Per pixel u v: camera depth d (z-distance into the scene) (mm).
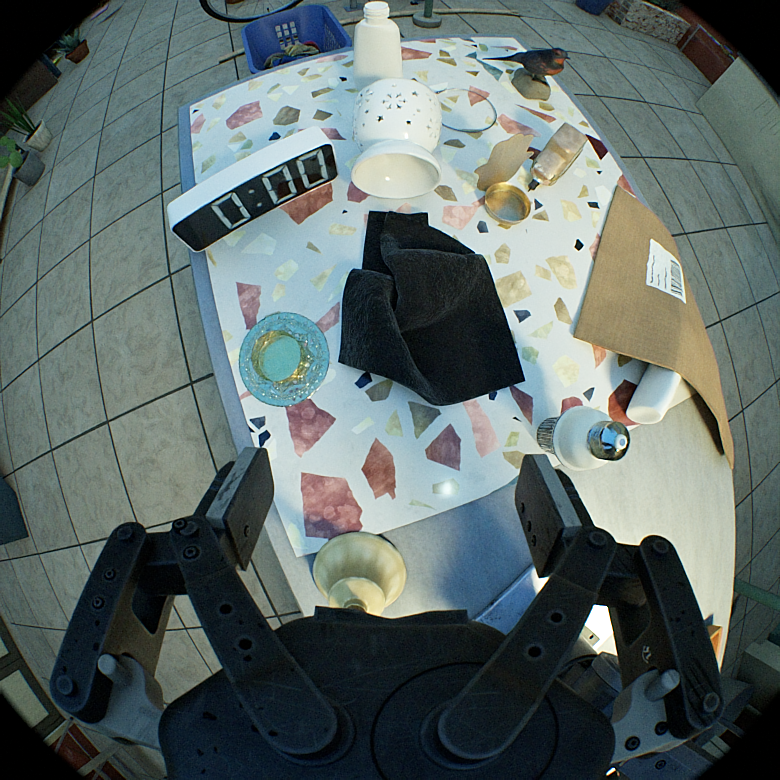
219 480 110
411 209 332
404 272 287
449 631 63
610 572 76
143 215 1159
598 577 70
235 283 326
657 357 280
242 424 323
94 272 1144
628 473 324
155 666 64
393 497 317
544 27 1253
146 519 1096
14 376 1117
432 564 318
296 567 317
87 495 1096
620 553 82
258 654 51
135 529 79
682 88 1259
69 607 1062
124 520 1095
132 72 1221
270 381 301
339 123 337
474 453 320
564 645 52
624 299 312
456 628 64
